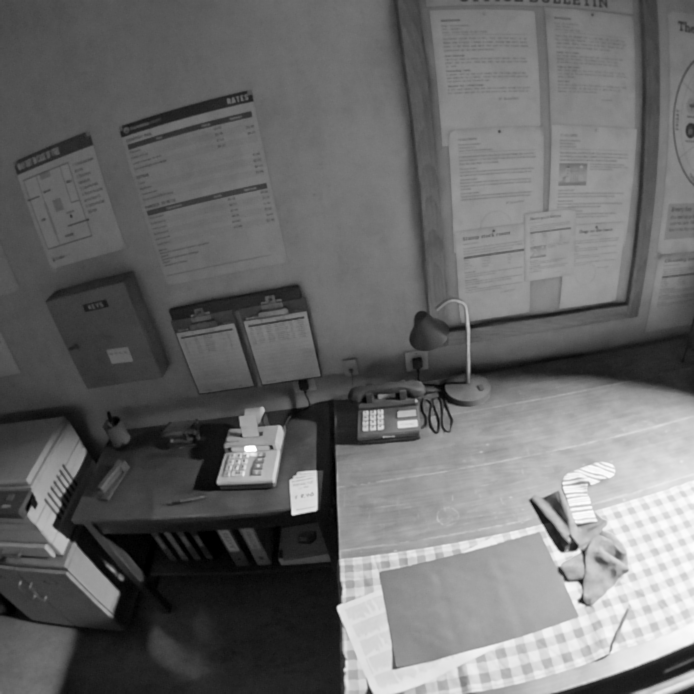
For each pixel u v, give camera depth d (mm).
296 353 1573
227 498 1373
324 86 1130
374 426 1421
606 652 737
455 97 1135
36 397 1679
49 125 1116
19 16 909
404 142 1223
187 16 993
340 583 1033
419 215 1346
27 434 1555
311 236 1373
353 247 1397
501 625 864
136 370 1513
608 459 1186
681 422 1225
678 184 1264
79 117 1117
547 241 1370
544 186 1279
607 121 1152
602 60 1047
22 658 1539
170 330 1533
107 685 1462
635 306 1489
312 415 1654
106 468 1559
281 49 1066
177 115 1146
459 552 1050
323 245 1391
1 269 1358
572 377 1520
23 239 1309
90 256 1363
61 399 1687
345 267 1433
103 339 1440
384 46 1070
